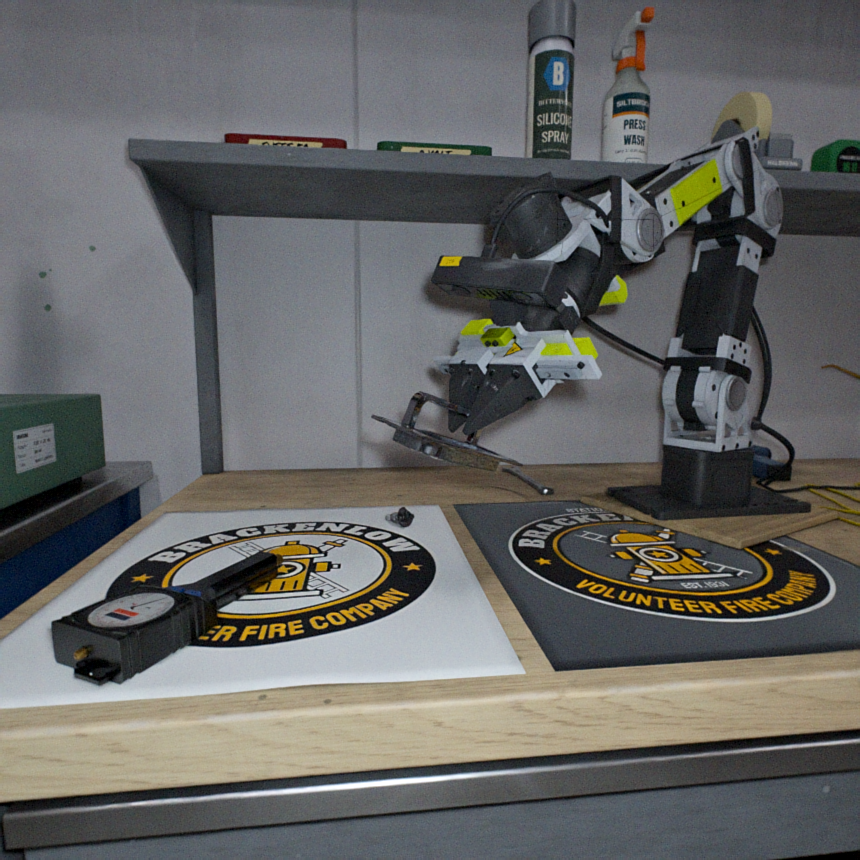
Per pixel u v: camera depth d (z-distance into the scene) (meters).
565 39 0.777
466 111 0.951
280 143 0.714
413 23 0.923
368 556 0.545
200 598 0.381
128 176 0.901
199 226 0.885
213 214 0.905
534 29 0.785
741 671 0.347
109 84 0.881
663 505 0.664
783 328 1.074
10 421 0.601
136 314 0.929
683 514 0.640
